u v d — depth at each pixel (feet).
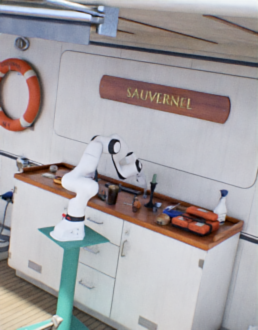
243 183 10.496
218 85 10.586
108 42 12.214
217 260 9.871
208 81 10.714
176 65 11.158
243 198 10.554
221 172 10.770
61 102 13.344
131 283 10.308
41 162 14.086
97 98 12.592
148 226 9.841
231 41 9.155
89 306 11.098
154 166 11.813
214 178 10.886
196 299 9.423
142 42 11.600
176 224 9.796
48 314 11.230
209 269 9.598
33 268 12.048
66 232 9.448
